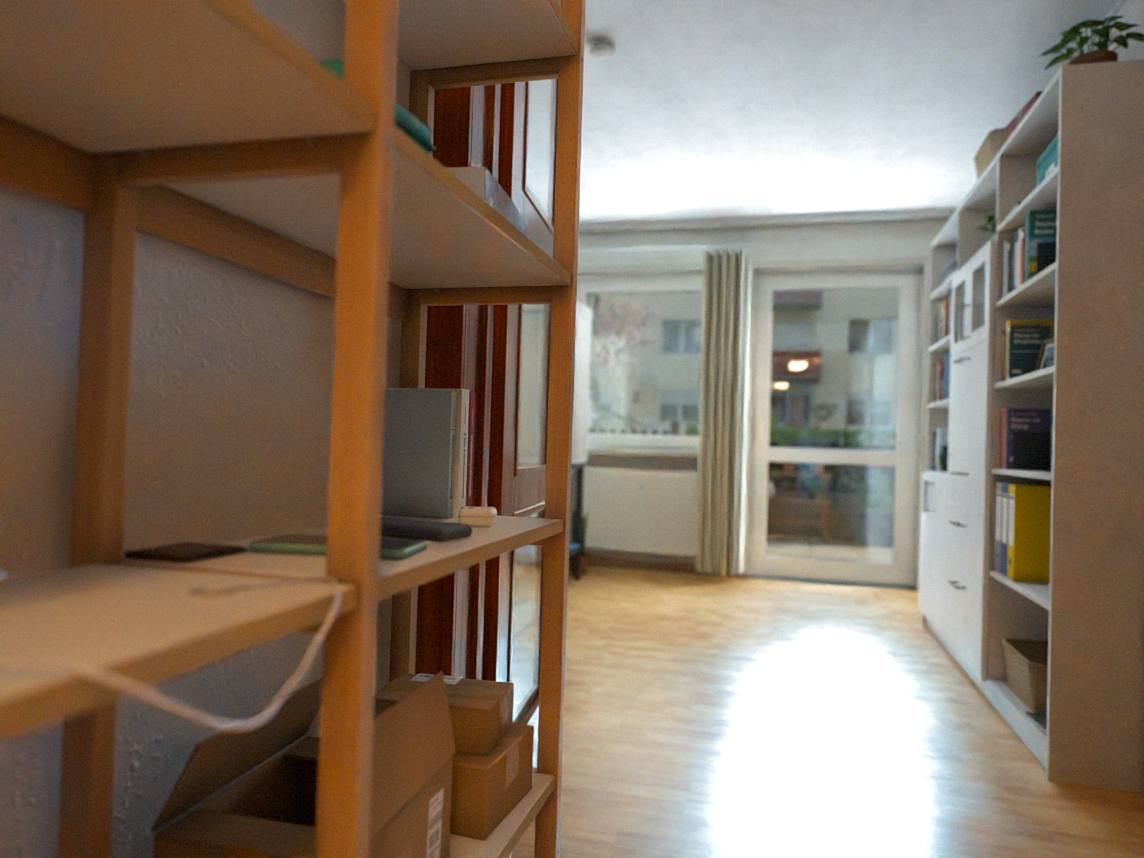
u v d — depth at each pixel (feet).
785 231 17.713
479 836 3.190
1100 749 7.049
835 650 11.596
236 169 2.123
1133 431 7.045
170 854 2.318
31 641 1.375
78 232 2.300
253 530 3.101
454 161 4.446
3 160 1.963
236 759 2.615
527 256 3.304
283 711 2.774
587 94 11.487
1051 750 7.146
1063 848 5.916
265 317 3.140
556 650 3.854
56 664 1.187
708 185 15.312
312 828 2.399
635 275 19.015
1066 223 7.221
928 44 9.794
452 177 2.480
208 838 2.321
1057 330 7.218
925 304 16.968
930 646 12.012
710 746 7.722
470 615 4.628
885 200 15.895
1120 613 7.036
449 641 4.382
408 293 4.095
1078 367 7.168
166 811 2.337
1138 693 6.985
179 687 2.736
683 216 17.424
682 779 6.936
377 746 2.456
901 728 8.391
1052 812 6.511
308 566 2.250
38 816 2.222
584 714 8.526
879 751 7.726
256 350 3.091
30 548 2.177
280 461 3.257
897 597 16.013
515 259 3.365
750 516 18.195
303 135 2.046
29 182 2.031
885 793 6.777
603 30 9.697
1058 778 7.126
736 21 9.401
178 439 2.702
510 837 3.223
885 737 8.112
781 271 18.165
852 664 10.860
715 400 17.342
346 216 2.023
